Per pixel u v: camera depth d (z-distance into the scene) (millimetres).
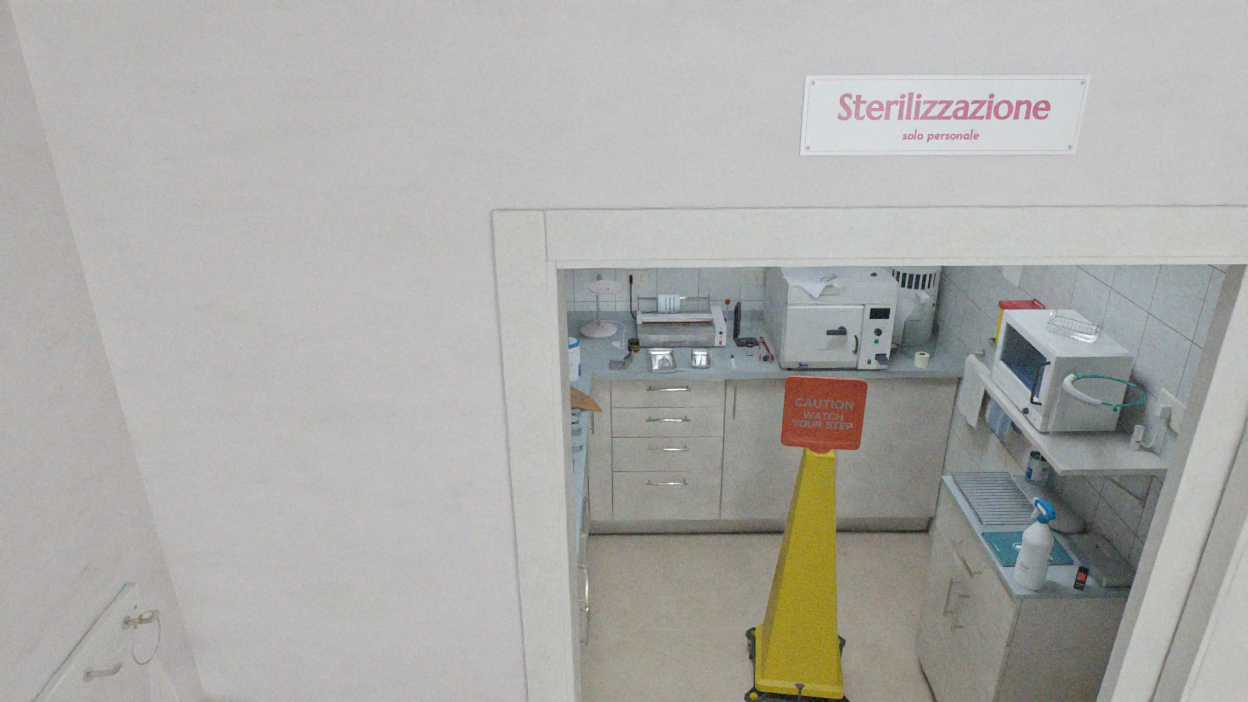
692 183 1115
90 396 1172
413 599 1397
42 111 1070
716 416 3749
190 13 1024
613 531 4077
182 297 1175
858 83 1061
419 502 1318
